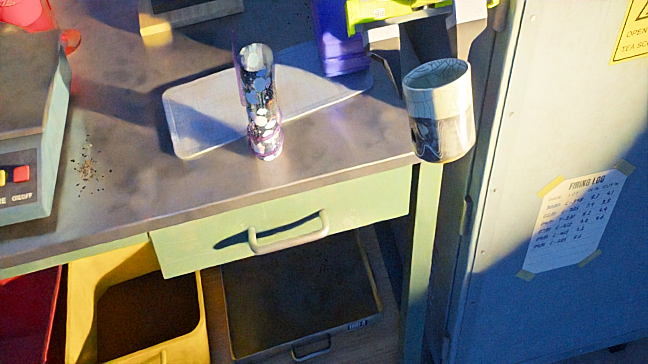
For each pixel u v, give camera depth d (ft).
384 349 4.513
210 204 2.796
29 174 2.735
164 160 2.974
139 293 4.632
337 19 3.053
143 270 4.692
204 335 4.085
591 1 2.536
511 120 2.847
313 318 4.683
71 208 2.831
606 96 2.910
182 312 4.495
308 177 2.849
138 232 2.794
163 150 3.015
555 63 2.701
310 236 2.961
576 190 3.311
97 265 4.533
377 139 2.965
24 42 3.119
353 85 3.194
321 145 2.966
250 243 2.962
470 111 2.236
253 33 3.527
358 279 4.862
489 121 2.877
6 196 2.705
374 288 4.755
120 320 4.509
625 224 3.627
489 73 2.800
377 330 4.606
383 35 2.271
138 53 3.479
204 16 3.598
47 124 2.861
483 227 3.316
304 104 3.133
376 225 6.108
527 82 2.732
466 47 2.324
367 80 3.209
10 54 3.067
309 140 2.992
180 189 2.857
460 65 2.298
